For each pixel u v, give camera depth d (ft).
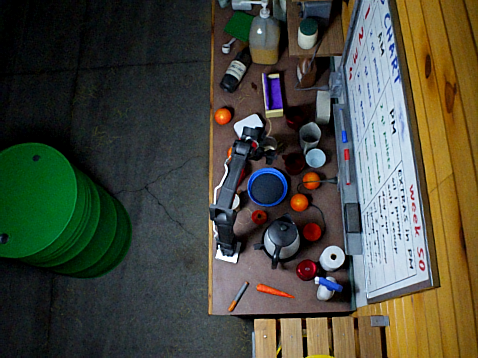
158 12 11.534
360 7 4.758
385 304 4.344
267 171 6.766
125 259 9.498
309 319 4.402
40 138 10.567
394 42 3.582
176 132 10.381
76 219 7.034
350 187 5.419
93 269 8.785
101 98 10.807
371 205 4.688
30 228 6.817
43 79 11.106
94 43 11.353
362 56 4.827
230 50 7.540
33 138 10.580
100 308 9.193
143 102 10.693
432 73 2.888
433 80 2.878
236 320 8.958
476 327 2.339
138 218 9.774
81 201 7.133
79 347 8.957
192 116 10.488
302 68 6.802
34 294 9.364
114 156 10.287
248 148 5.195
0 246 6.752
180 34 11.260
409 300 3.551
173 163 10.138
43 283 9.431
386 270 4.123
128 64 11.071
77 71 11.110
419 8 3.056
